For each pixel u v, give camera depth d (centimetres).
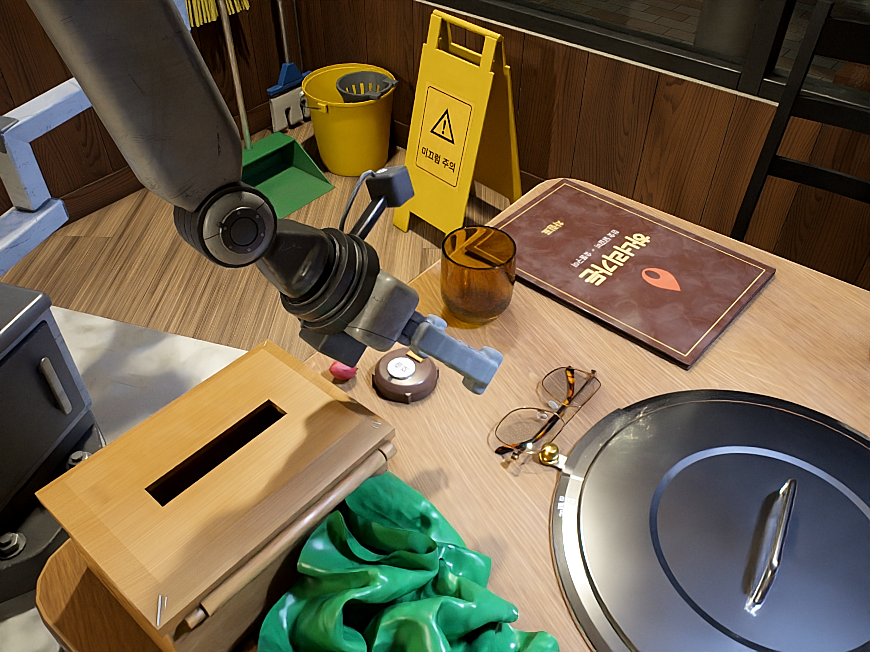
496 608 51.3
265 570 52.3
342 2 237.1
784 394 72.6
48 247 211.9
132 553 47.5
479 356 54.2
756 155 177.7
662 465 64.6
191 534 48.5
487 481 65.0
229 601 50.5
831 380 74.1
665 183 197.4
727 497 62.4
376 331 48.0
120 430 80.4
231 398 57.3
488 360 54.9
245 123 225.8
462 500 63.5
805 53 123.3
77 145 212.3
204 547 47.8
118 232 217.5
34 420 65.5
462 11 212.0
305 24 253.4
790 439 66.9
